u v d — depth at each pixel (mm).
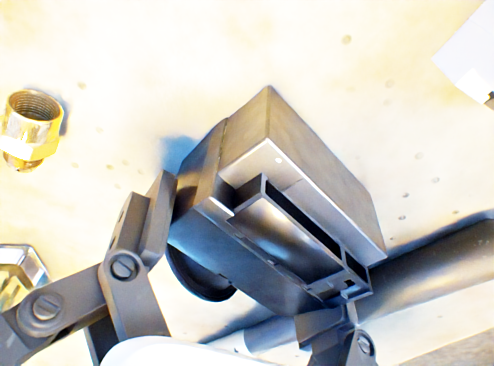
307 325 160
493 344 1818
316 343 153
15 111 136
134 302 100
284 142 121
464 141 155
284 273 137
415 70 136
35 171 179
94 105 154
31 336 89
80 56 140
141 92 148
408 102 145
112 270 104
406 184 171
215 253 135
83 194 187
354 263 147
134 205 128
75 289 99
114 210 193
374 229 149
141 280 105
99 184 182
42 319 89
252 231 124
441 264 176
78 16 131
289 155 119
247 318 255
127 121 158
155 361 86
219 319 258
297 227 121
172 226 128
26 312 88
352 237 139
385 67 136
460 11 123
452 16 124
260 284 146
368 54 134
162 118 156
